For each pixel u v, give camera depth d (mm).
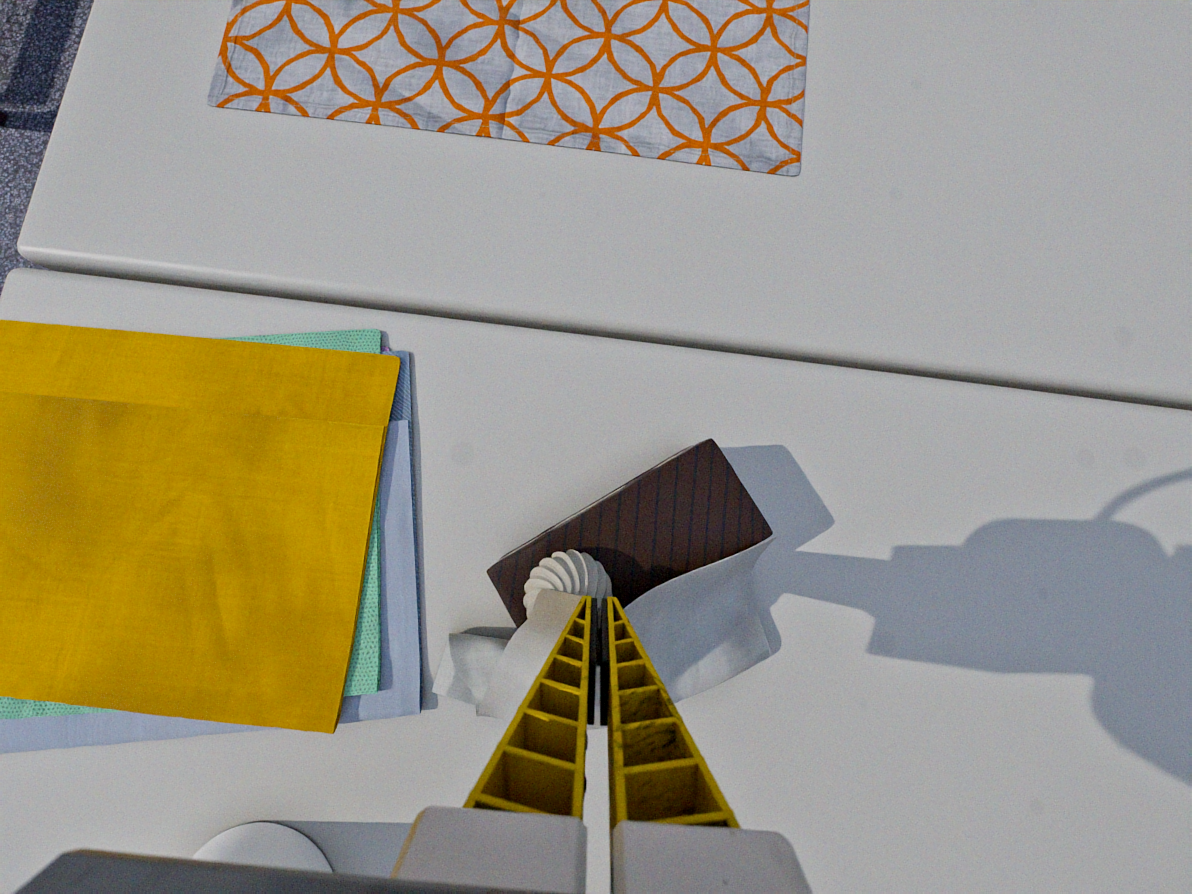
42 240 226
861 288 230
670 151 238
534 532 211
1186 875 197
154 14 244
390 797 195
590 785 197
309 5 245
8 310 220
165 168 232
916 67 248
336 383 213
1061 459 221
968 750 202
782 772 200
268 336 219
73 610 194
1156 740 204
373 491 204
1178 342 230
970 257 234
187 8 245
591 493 214
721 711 202
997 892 195
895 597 210
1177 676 208
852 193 237
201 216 229
